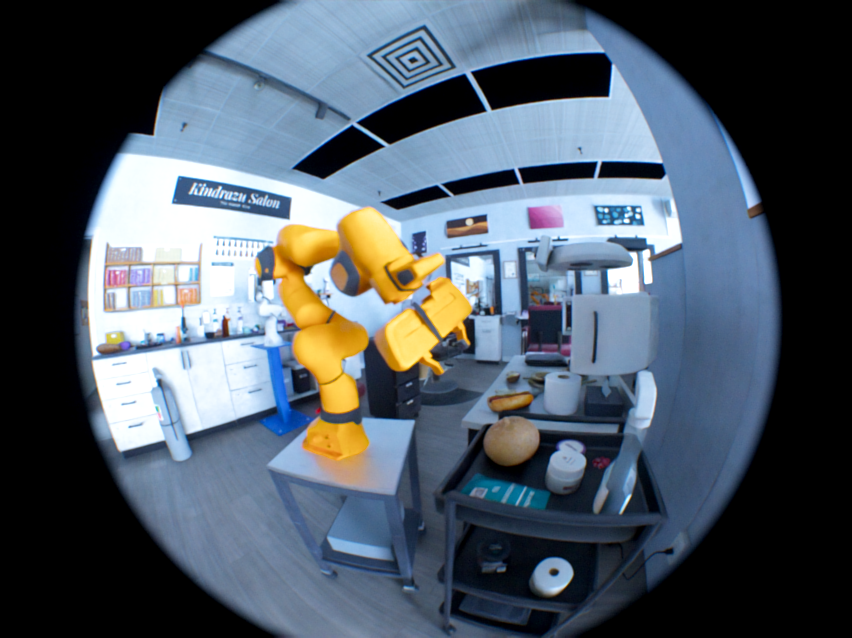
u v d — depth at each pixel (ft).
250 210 7.494
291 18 1.492
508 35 2.454
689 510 0.988
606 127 4.884
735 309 1.023
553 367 3.579
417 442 5.966
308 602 1.312
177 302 5.284
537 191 11.205
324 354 1.823
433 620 1.285
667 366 2.614
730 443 0.799
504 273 13.626
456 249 14.603
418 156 8.319
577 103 4.248
